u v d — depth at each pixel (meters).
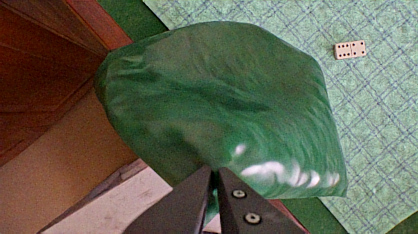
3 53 0.491
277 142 0.153
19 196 1.018
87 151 1.025
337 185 0.220
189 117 0.135
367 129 0.363
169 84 0.207
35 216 1.028
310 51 0.349
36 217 1.028
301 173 0.164
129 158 1.039
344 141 0.361
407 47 0.358
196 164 0.125
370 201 0.371
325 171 0.191
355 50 0.344
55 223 0.456
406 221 0.380
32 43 0.502
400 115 0.365
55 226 0.452
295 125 0.186
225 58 0.256
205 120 0.132
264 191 0.151
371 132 0.363
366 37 0.353
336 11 0.348
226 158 0.114
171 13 0.332
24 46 0.496
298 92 0.235
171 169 0.131
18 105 0.656
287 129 0.175
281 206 0.365
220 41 0.265
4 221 1.022
